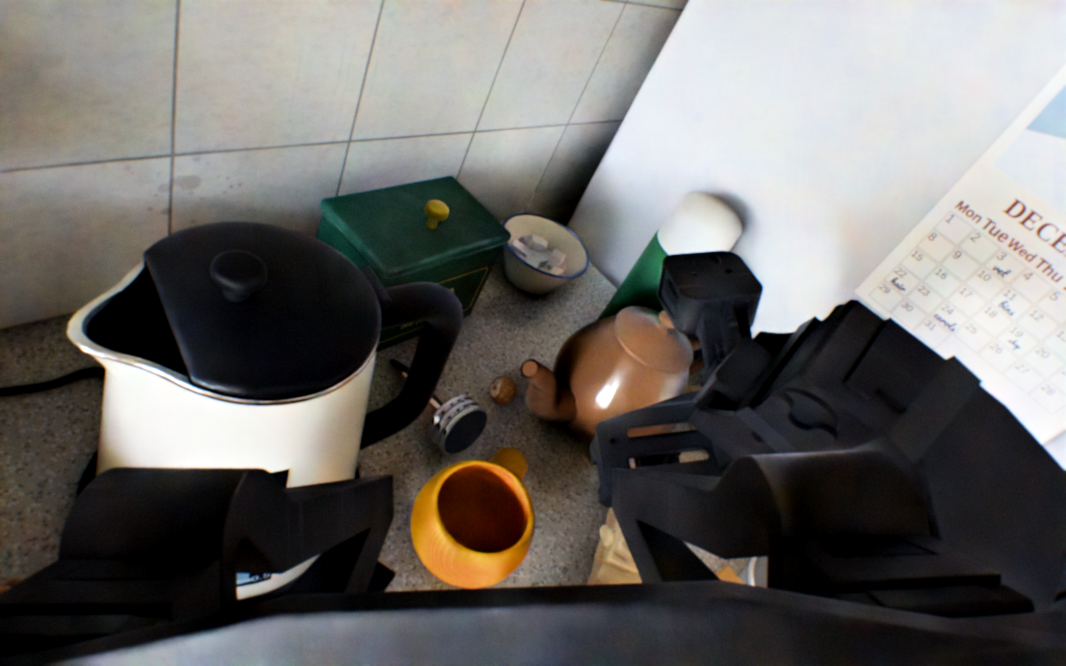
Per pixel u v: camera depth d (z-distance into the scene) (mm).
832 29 605
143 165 469
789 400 244
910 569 71
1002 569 212
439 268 575
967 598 65
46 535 405
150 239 519
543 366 529
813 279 682
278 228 356
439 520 445
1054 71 503
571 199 931
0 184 411
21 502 412
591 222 863
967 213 572
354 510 125
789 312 710
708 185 734
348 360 314
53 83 389
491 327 699
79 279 503
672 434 363
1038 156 526
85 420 464
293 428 309
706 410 289
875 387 233
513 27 607
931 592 67
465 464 482
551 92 717
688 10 694
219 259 294
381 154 618
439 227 585
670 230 646
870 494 83
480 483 521
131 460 322
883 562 73
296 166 562
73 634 60
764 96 665
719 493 97
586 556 552
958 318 599
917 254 608
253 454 310
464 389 624
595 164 901
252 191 551
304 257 344
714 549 99
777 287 712
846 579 68
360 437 390
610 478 334
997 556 213
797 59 634
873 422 231
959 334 602
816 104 633
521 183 814
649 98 755
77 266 494
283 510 94
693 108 721
